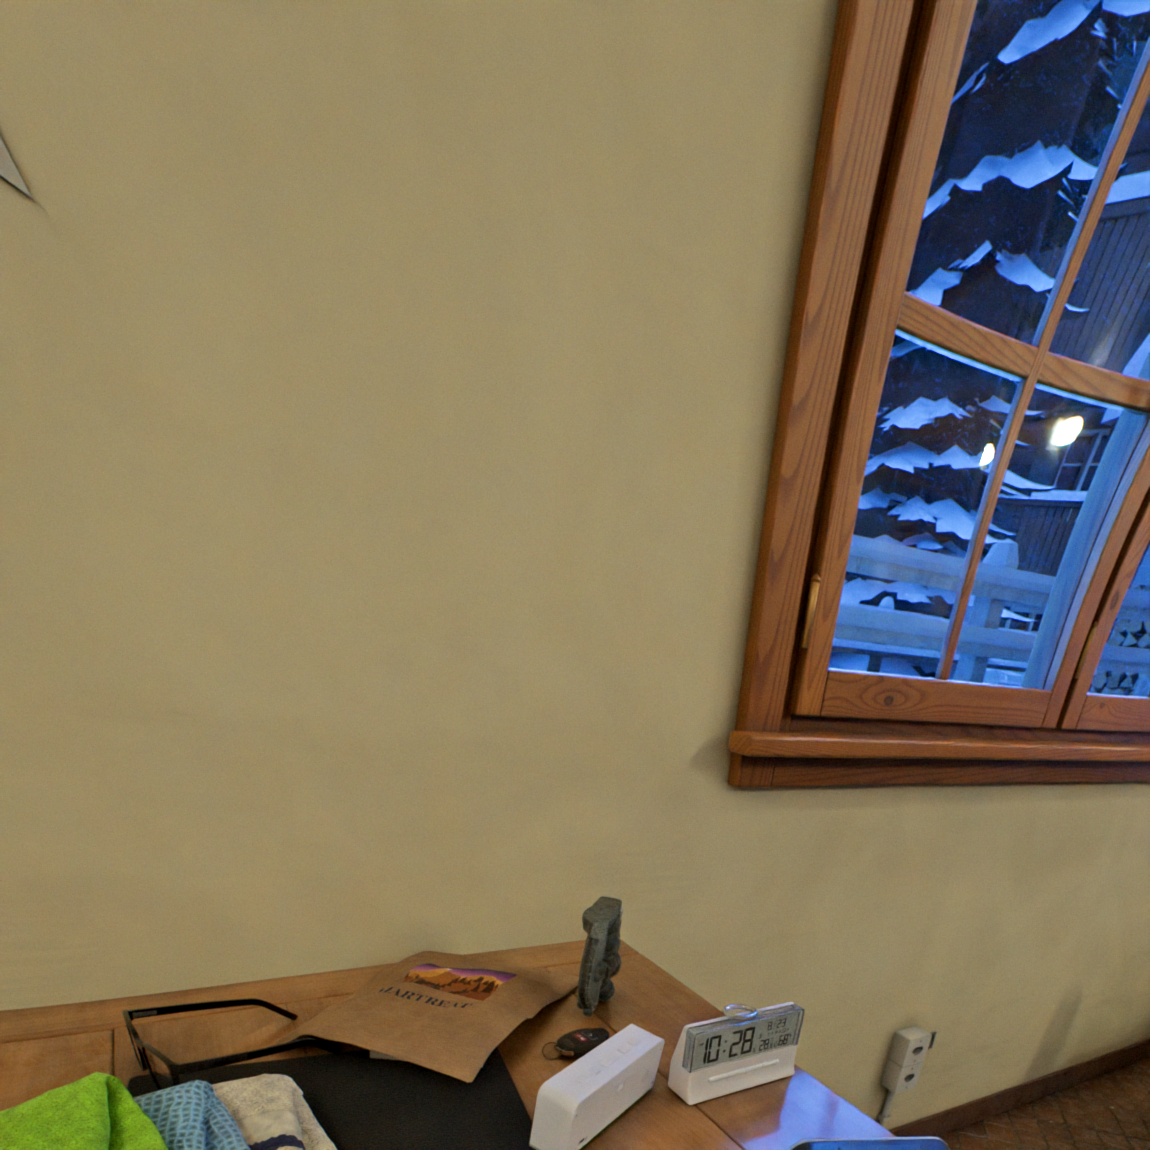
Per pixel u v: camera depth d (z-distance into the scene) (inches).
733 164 32.38
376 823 35.12
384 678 32.54
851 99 33.01
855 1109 28.94
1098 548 50.96
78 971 31.57
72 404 25.86
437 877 37.86
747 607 40.18
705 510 36.62
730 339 34.16
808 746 42.53
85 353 25.74
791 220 34.04
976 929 66.25
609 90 29.93
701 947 49.68
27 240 25.12
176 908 32.35
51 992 31.46
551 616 35.05
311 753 32.37
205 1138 20.17
